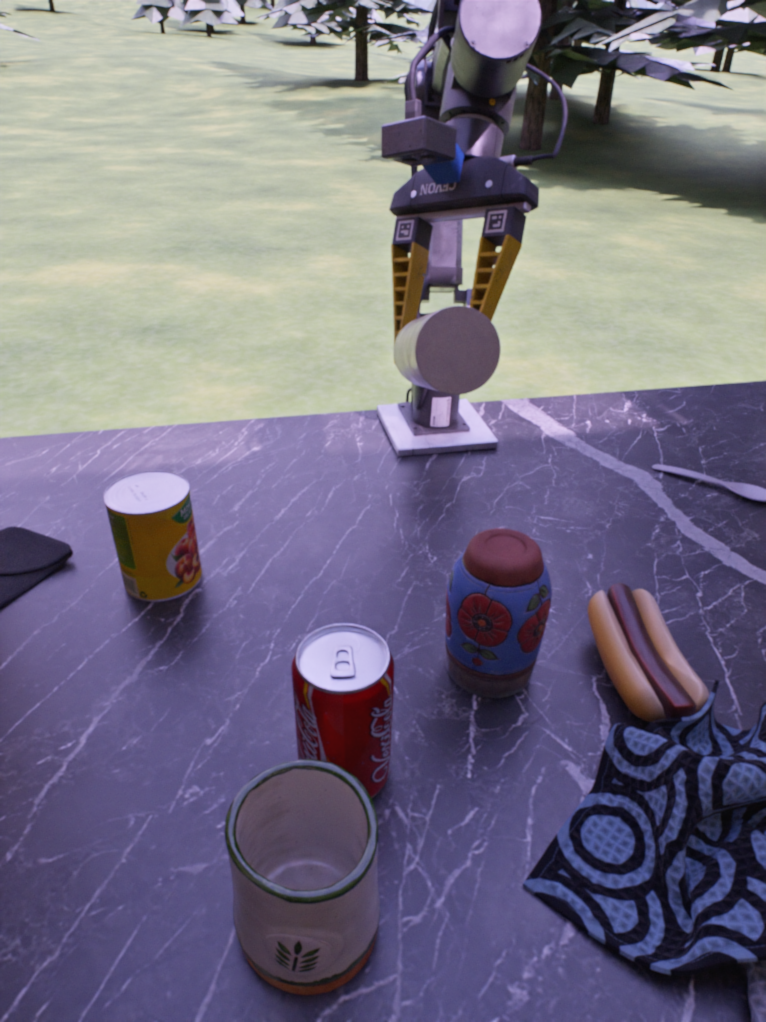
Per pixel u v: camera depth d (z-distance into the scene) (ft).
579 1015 1.278
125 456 2.987
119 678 1.937
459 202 1.873
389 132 1.724
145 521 2.045
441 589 2.287
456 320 1.422
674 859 1.437
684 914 1.420
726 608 2.235
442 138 1.716
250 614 2.167
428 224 2.008
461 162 1.843
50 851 1.518
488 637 1.768
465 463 2.994
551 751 1.762
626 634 1.958
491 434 3.138
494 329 1.432
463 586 1.766
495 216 1.815
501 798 1.648
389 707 1.517
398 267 2.035
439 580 2.325
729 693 1.935
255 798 1.319
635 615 1.992
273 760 1.723
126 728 1.796
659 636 1.942
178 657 2.008
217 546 2.460
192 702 1.871
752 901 1.356
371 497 2.751
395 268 2.023
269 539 2.501
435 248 2.900
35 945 1.359
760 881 1.383
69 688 1.903
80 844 1.532
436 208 1.943
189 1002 1.283
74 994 1.290
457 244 2.905
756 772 1.483
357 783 1.307
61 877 1.471
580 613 2.201
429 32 2.482
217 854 1.519
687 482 2.897
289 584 2.293
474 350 1.437
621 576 2.363
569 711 1.871
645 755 1.595
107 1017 1.260
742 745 1.749
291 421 3.300
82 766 1.698
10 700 1.865
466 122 1.840
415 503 2.720
